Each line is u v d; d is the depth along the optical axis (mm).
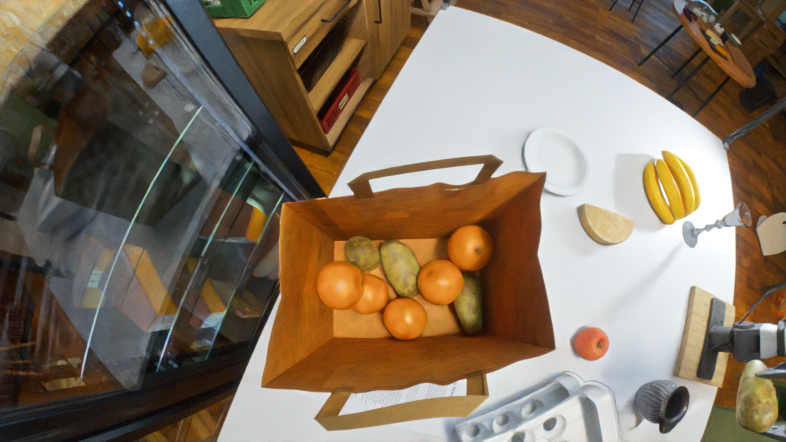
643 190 521
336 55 1274
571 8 2048
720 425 755
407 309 405
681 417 279
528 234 281
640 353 411
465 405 156
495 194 308
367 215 330
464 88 613
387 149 566
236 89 352
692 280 445
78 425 180
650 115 590
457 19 700
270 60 871
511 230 349
